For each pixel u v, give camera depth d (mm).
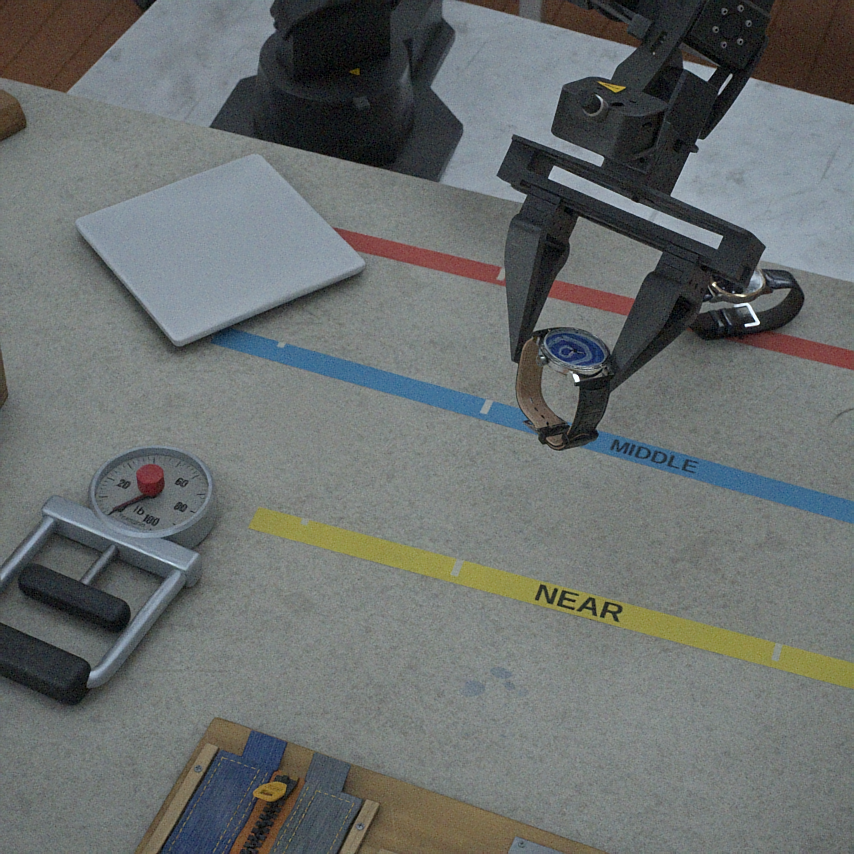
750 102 1820
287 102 1686
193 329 1398
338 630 1230
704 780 1157
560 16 3045
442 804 1126
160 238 1474
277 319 1427
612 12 1190
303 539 1282
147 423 1353
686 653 1222
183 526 1256
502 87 1830
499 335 1419
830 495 1315
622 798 1148
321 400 1370
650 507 1306
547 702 1195
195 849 1098
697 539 1287
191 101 1809
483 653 1220
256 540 1281
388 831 1113
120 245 1467
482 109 1807
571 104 1056
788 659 1220
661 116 1073
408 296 1446
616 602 1249
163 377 1384
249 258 1460
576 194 1149
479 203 1521
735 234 1113
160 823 1110
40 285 1449
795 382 1390
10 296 1440
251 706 1189
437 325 1425
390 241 1488
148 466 1271
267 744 1141
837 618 1243
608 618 1240
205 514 1267
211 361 1396
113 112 1594
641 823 1136
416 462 1331
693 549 1281
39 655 1183
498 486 1317
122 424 1352
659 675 1210
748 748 1173
